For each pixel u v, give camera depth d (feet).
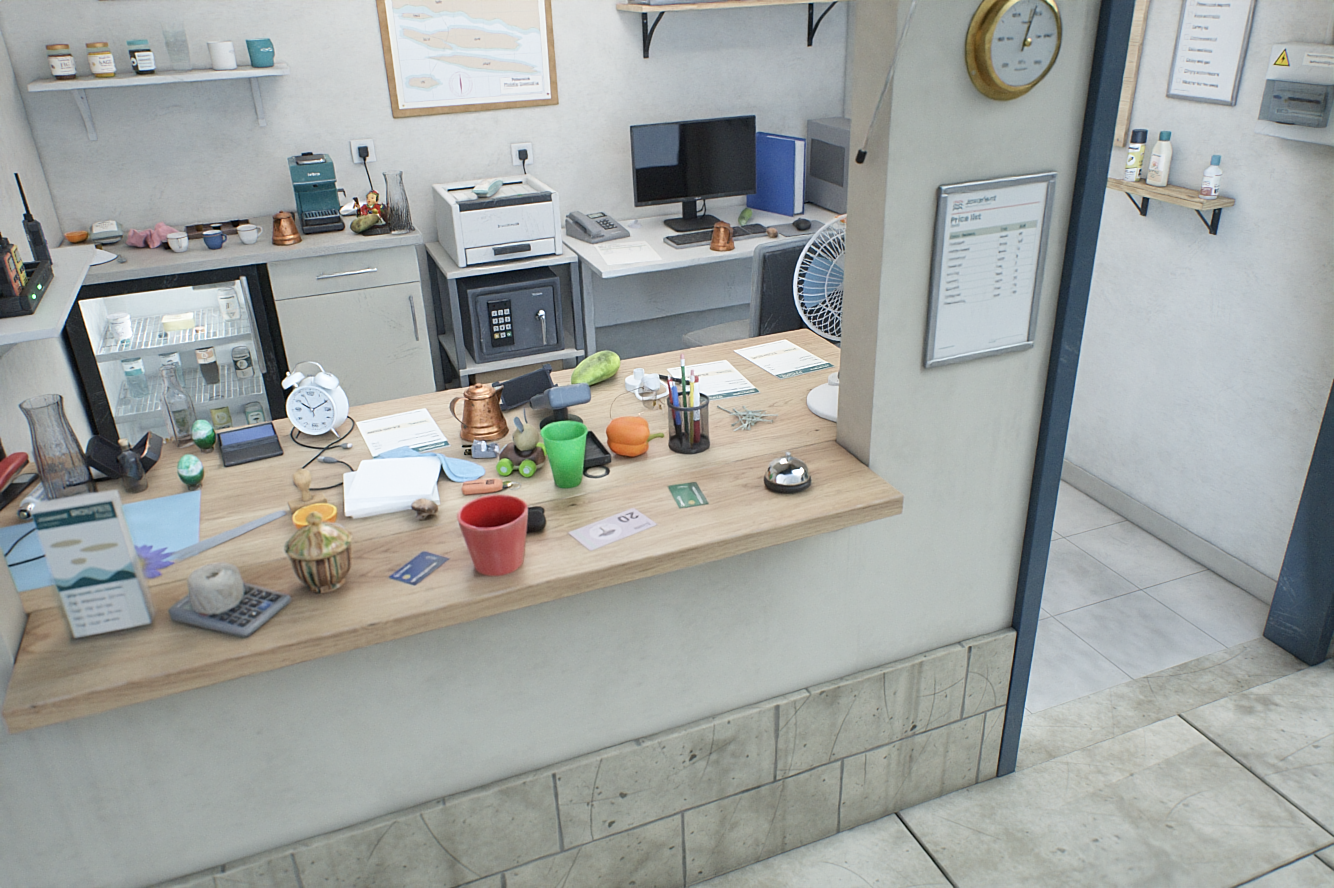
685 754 6.443
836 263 6.769
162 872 5.435
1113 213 10.562
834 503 5.738
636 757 6.294
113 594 4.764
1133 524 11.058
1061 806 7.508
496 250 12.174
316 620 4.879
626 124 13.860
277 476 6.270
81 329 10.766
